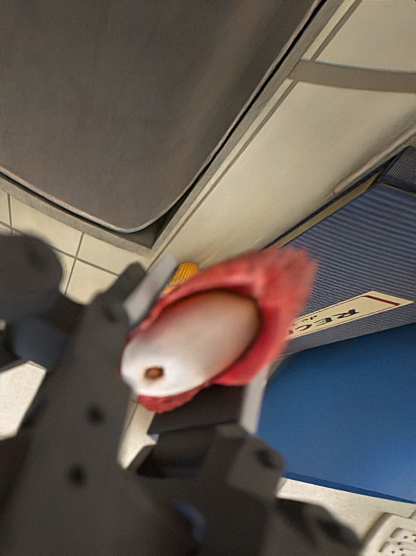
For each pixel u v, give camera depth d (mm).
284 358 305
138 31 183
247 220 174
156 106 187
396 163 147
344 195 160
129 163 190
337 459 233
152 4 182
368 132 143
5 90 183
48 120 186
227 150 148
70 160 188
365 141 145
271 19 152
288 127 142
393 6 121
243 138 145
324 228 164
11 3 180
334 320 224
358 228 163
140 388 56
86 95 185
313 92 134
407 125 141
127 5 181
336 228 163
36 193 196
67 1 180
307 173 154
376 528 401
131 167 190
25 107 185
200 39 183
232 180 158
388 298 202
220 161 152
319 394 252
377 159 143
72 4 180
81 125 186
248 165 153
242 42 167
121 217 194
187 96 184
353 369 243
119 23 182
